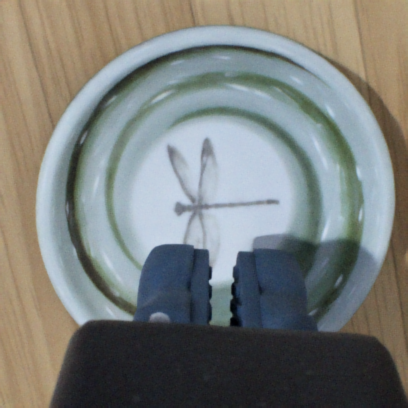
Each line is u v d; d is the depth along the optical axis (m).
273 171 0.221
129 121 0.211
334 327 0.220
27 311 0.235
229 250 0.227
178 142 0.217
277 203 0.224
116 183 0.217
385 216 0.213
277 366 0.071
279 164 0.221
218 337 0.075
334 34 0.221
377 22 0.221
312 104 0.211
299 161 0.220
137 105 0.210
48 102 0.219
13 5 0.211
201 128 0.216
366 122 0.205
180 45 0.195
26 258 0.230
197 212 0.222
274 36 0.197
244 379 0.069
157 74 0.204
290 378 0.069
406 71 0.226
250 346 0.074
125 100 0.207
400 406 0.067
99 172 0.215
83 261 0.217
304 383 0.069
